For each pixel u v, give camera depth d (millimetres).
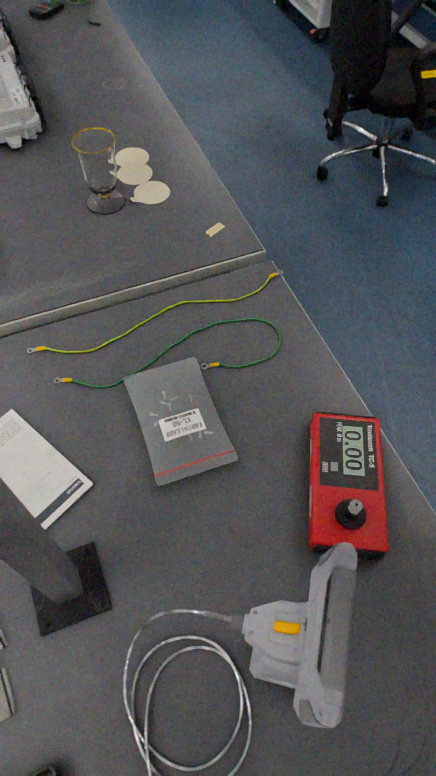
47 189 1246
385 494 838
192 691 692
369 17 1896
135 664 709
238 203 2524
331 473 812
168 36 3409
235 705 684
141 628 671
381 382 1972
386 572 774
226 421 910
